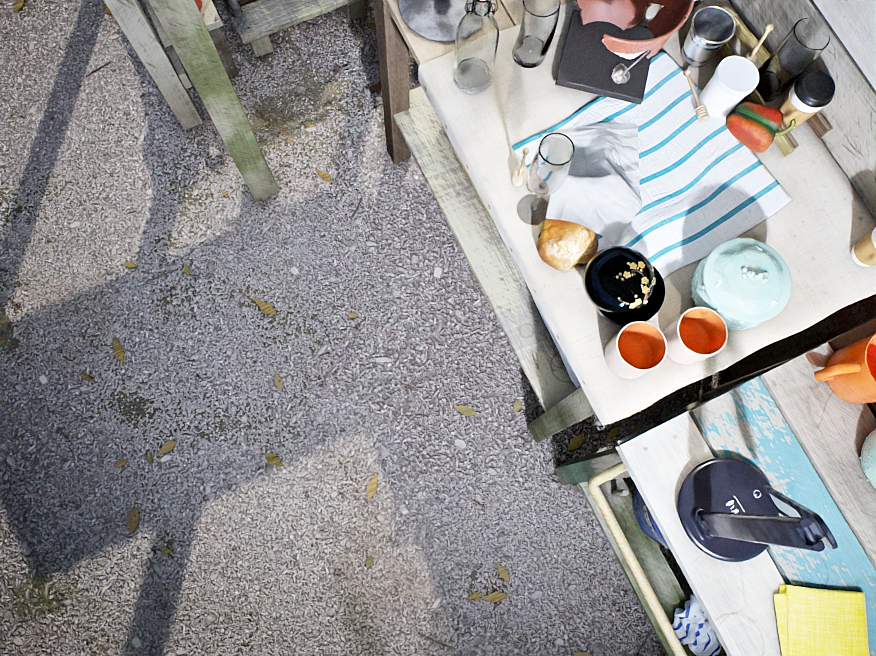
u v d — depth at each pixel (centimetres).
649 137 125.9
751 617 114.5
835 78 120.5
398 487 191.6
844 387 120.1
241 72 221.6
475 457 194.2
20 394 194.8
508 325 175.0
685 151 125.4
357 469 192.5
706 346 116.3
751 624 114.3
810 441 121.8
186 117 210.7
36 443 191.7
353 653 181.1
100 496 189.0
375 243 208.8
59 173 211.5
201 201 210.6
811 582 116.1
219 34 202.2
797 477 120.2
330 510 189.7
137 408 195.0
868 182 123.5
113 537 186.3
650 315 114.1
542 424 177.0
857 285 120.2
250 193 211.6
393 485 191.7
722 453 120.9
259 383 197.6
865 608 114.5
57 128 215.1
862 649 112.6
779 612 114.0
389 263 207.4
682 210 121.0
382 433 195.1
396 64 167.8
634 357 115.9
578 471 168.5
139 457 191.7
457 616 184.0
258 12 215.0
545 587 186.4
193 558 185.7
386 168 214.9
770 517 90.5
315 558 186.6
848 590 115.9
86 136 214.7
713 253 111.1
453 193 183.3
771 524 90.1
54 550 185.3
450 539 188.7
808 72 117.6
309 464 192.5
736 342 117.2
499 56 129.3
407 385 198.2
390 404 197.1
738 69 120.2
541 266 119.9
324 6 216.2
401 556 187.3
